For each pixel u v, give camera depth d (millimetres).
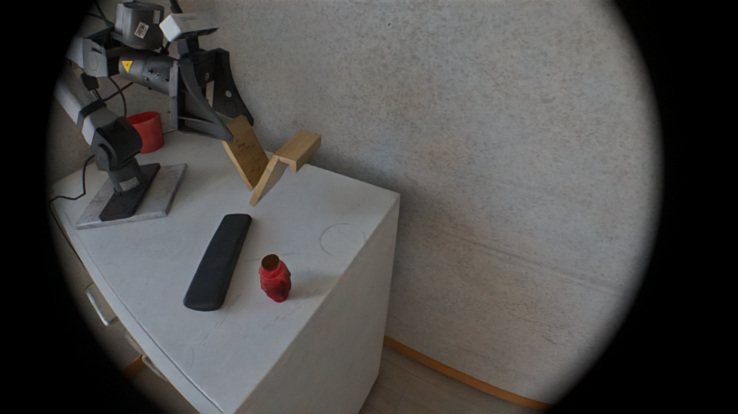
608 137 429
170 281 368
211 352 287
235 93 416
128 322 326
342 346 485
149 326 306
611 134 424
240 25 746
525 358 779
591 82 408
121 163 487
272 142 913
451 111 562
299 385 357
